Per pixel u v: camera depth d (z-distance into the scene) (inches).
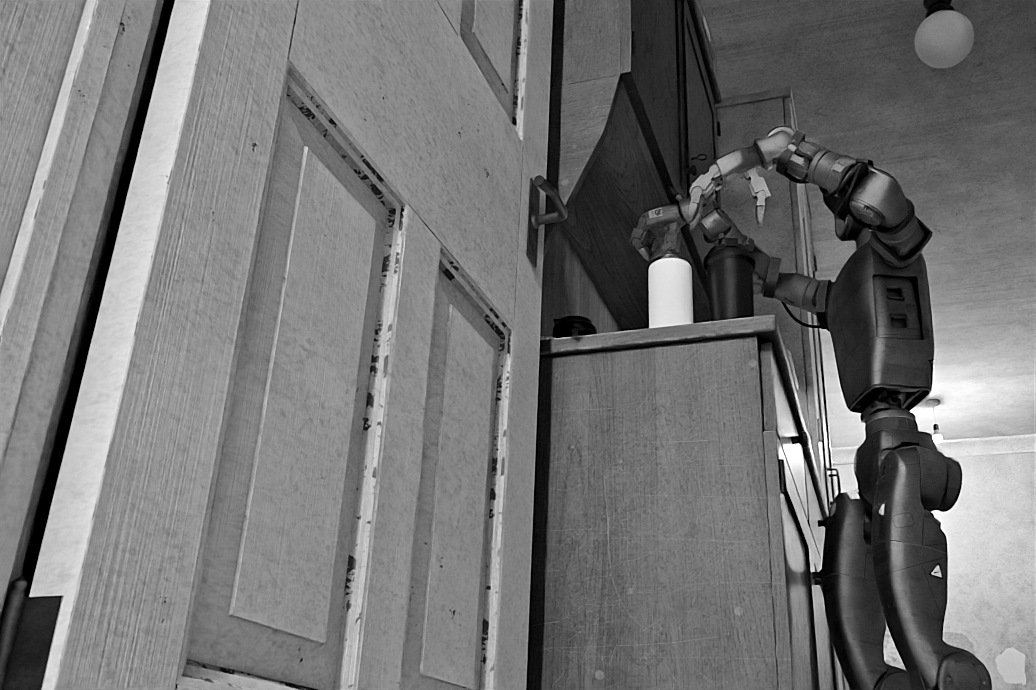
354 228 42.30
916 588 59.00
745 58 158.30
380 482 41.61
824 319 79.28
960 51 139.77
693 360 62.66
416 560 45.02
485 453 53.20
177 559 29.49
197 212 32.15
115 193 31.90
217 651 31.56
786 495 63.42
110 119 31.56
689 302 67.34
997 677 281.27
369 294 43.46
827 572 69.41
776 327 61.46
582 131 72.90
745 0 147.17
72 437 28.01
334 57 41.88
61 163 28.74
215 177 33.25
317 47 40.62
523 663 54.50
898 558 59.65
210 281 32.39
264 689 33.06
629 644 56.79
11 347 26.39
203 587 31.27
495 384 56.62
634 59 75.59
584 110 73.64
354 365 41.03
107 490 27.17
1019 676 279.62
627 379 63.60
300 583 35.67
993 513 299.06
